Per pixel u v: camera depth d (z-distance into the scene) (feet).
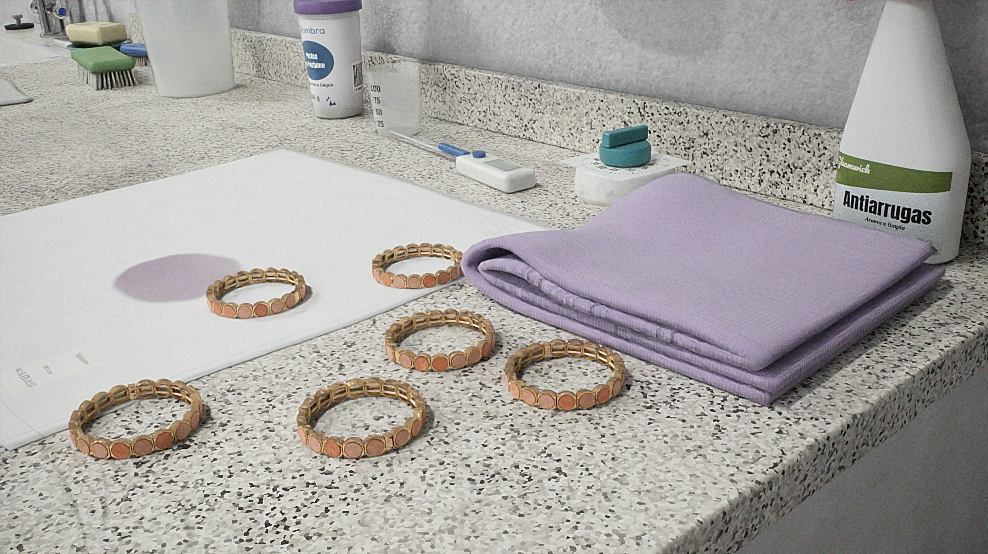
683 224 2.082
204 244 2.388
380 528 1.308
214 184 2.872
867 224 2.130
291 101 3.955
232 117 3.722
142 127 3.627
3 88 4.411
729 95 2.628
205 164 3.096
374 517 1.331
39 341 1.902
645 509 1.322
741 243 1.990
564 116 3.046
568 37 3.018
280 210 2.615
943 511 1.999
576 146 3.044
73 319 1.996
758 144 2.532
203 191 2.811
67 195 2.838
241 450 1.505
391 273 2.077
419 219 2.494
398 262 2.218
